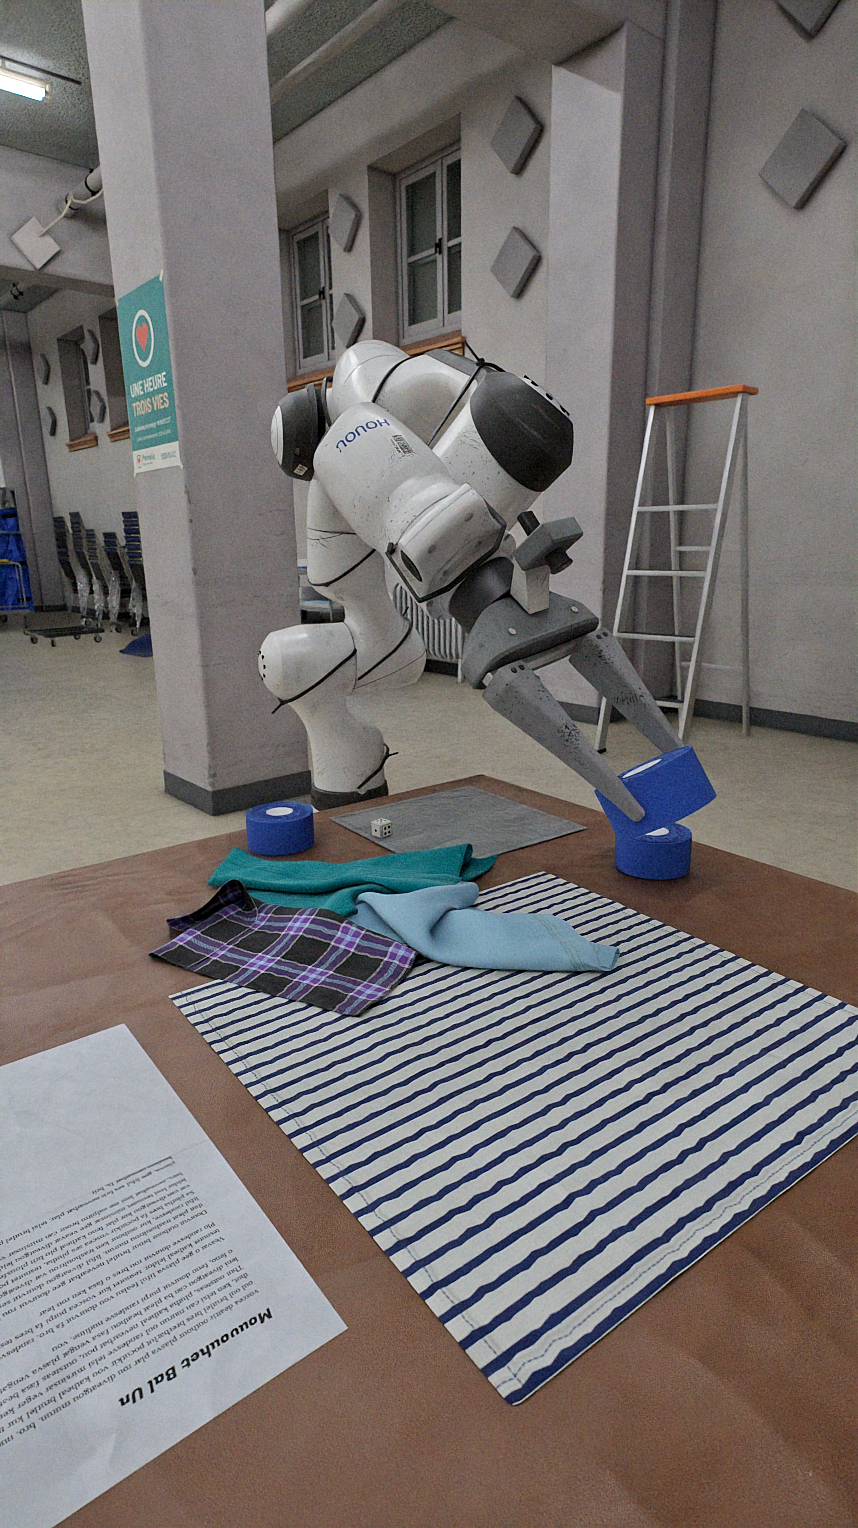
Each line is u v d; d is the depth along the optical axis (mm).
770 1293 381
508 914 708
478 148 5494
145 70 2718
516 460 683
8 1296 386
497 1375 345
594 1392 339
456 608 632
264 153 2996
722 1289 383
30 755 4326
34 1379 349
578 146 4255
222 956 686
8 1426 331
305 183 6897
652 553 4708
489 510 591
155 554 3313
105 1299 383
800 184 4000
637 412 4516
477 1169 453
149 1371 350
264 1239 412
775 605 4500
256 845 909
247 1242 411
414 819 1009
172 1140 481
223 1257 403
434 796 1097
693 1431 324
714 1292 381
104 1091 524
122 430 10334
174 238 2851
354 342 6774
